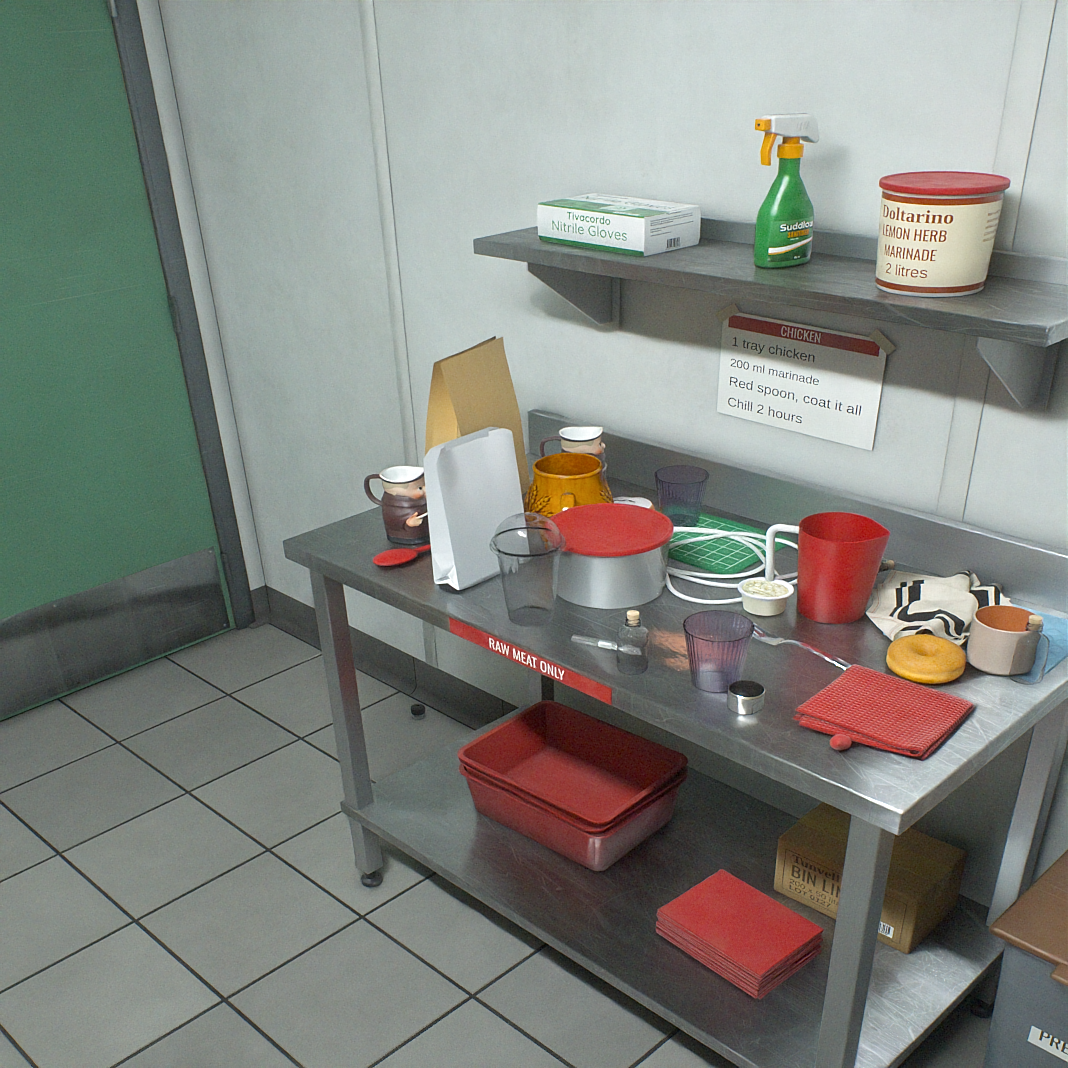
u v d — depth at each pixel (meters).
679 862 2.129
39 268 2.647
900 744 1.401
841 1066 1.601
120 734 2.943
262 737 2.911
